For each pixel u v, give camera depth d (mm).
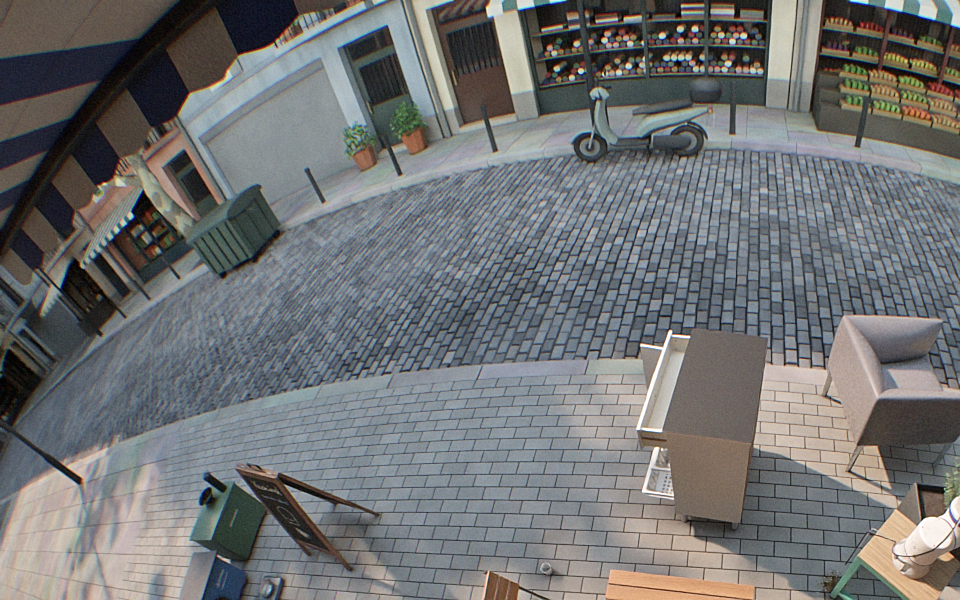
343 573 2753
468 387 3246
